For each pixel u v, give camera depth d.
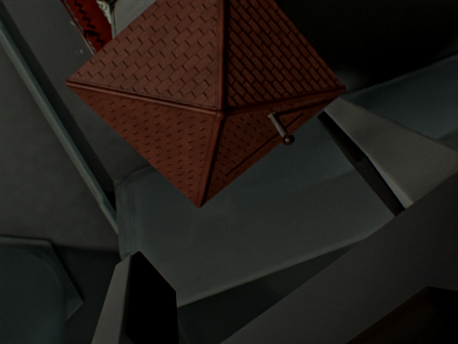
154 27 0.270
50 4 0.373
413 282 0.053
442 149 0.099
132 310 0.129
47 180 0.420
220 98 0.266
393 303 0.053
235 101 0.271
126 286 0.138
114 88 0.275
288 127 0.300
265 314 0.063
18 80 0.389
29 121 0.401
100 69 0.276
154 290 0.144
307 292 0.062
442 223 0.057
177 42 0.269
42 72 0.389
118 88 0.275
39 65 0.387
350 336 0.053
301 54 0.286
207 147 0.284
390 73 0.423
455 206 0.057
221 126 0.274
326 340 0.054
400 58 0.419
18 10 0.371
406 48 0.417
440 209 0.059
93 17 0.354
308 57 0.288
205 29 0.267
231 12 0.267
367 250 0.061
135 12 0.329
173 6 0.268
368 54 0.415
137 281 0.139
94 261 0.452
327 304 0.058
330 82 0.295
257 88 0.276
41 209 0.429
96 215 0.437
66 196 0.427
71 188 0.425
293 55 0.284
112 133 0.413
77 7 0.358
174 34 0.269
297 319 0.059
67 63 0.389
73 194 0.427
